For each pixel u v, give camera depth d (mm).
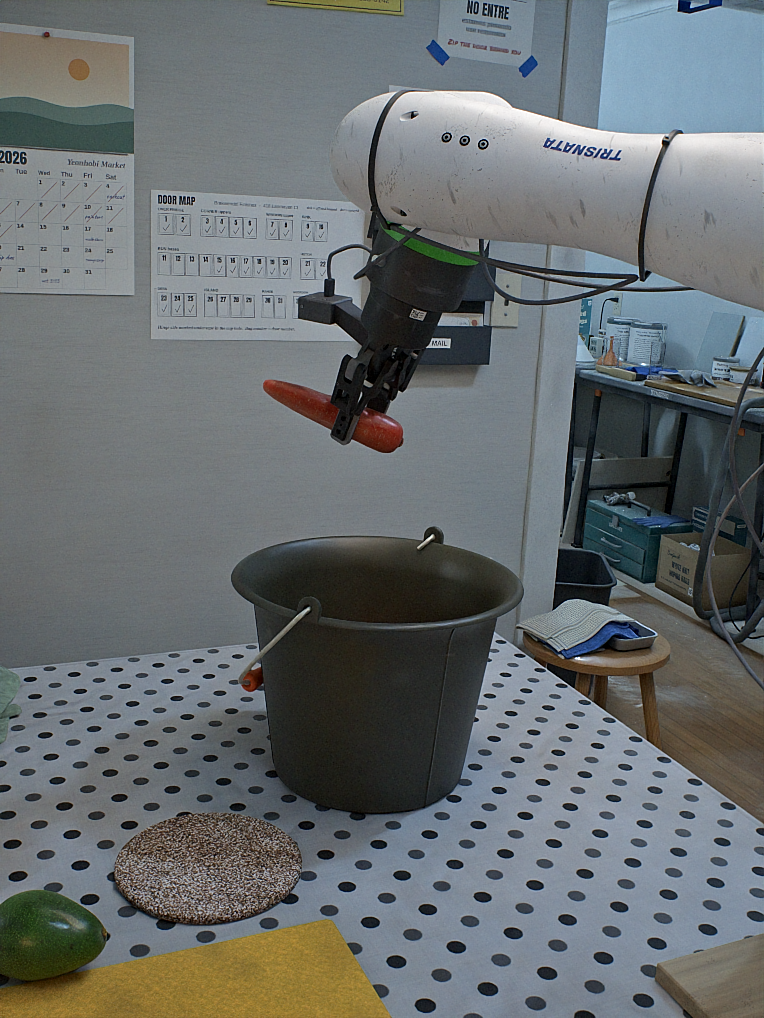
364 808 1136
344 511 2306
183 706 1377
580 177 770
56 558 2090
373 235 2173
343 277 2172
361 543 1328
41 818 1101
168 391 2094
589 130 789
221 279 2077
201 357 2102
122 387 2057
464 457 2387
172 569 2188
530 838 1113
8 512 2033
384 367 1070
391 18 2079
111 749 1254
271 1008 842
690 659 3569
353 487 2300
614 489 4859
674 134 756
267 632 1130
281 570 1263
